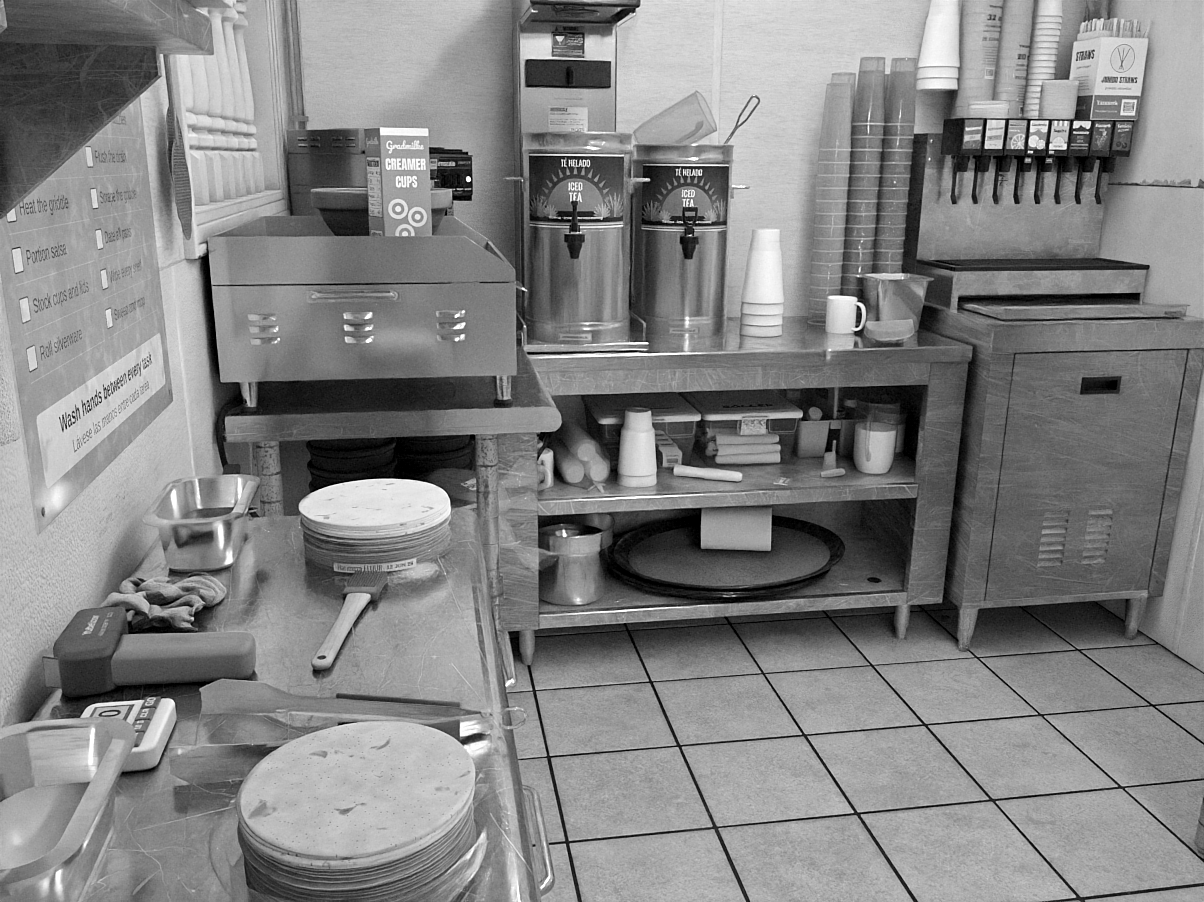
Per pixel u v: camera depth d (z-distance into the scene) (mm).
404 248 1690
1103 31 2842
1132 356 2681
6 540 869
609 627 3020
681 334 2780
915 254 3032
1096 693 2667
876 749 2406
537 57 2654
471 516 1330
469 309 1734
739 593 2754
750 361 2590
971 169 2978
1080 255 3108
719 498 2688
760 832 2105
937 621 3081
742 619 3080
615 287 2550
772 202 3077
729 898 1917
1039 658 2853
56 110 764
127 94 769
